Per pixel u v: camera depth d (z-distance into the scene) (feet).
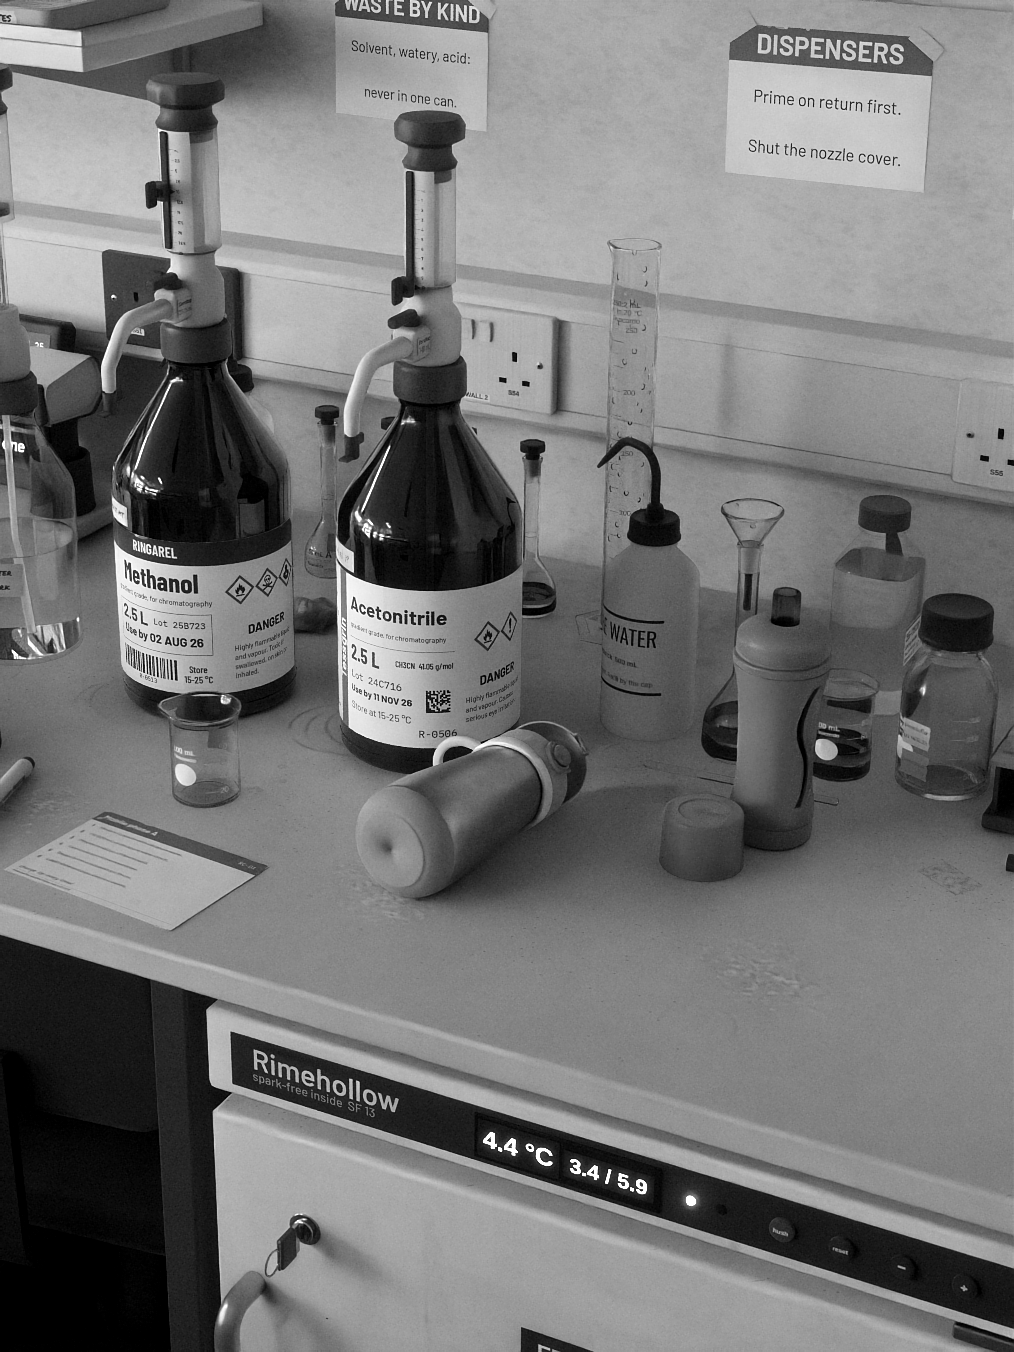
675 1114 4.596
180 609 5.958
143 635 6.036
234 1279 5.540
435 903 5.268
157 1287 7.253
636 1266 4.969
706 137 6.475
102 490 7.409
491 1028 4.811
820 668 5.331
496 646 5.750
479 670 5.739
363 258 7.005
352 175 7.017
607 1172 4.897
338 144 7.001
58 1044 6.019
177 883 5.331
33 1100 6.149
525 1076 4.732
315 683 6.323
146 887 5.313
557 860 5.454
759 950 5.103
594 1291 5.047
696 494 6.885
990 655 6.549
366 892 5.309
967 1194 4.358
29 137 7.495
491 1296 5.188
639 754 5.960
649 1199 4.872
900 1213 4.631
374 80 6.868
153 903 5.248
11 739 5.992
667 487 6.920
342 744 5.990
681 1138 4.840
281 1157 5.325
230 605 5.968
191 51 7.113
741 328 6.451
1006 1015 4.881
